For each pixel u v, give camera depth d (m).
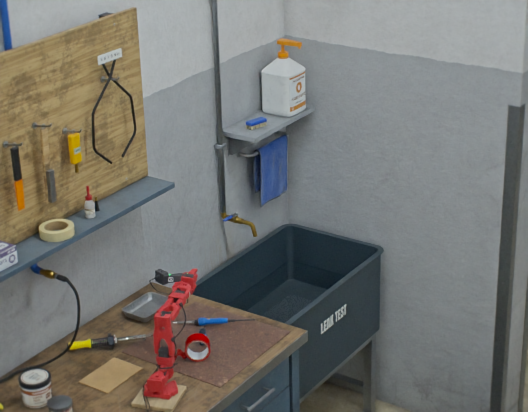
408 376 5.157
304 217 5.179
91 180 3.989
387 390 5.253
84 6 3.855
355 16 4.670
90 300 4.199
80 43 3.802
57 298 4.047
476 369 4.934
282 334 4.083
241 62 4.679
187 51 4.369
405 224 4.883
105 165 4.034
